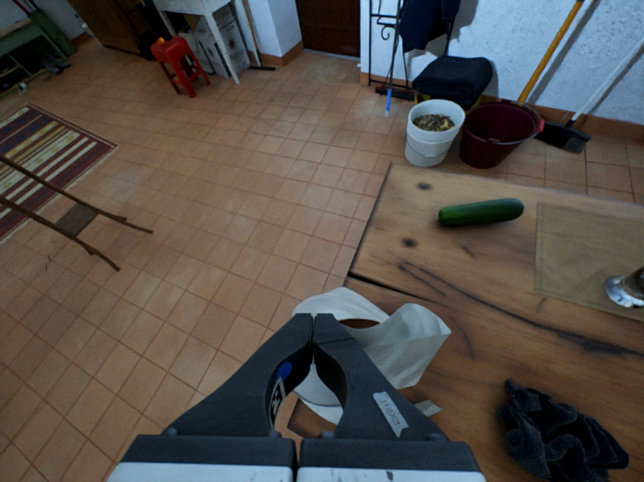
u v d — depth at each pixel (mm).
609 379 342
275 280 1358
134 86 2832
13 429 1205
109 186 2010
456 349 389
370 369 89
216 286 1401
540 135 1489
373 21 1704
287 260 1406
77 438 1138
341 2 2045
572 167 1391
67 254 1717
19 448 1159
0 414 1252
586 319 380
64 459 1106
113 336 1357
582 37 1226
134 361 1269
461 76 1412
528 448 276
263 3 2073
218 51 2331
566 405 314
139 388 1201
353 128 1858
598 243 430
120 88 2870
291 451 57
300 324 115
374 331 150
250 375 88
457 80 1415
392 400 77
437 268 456
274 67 2456
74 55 3682
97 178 2090
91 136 2440
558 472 284
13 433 1196
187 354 1242
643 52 1156
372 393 80
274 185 1708
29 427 1198
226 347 1227
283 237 1487
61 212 1951
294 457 59
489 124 1504
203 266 1481
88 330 1401
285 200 1626
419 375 187
